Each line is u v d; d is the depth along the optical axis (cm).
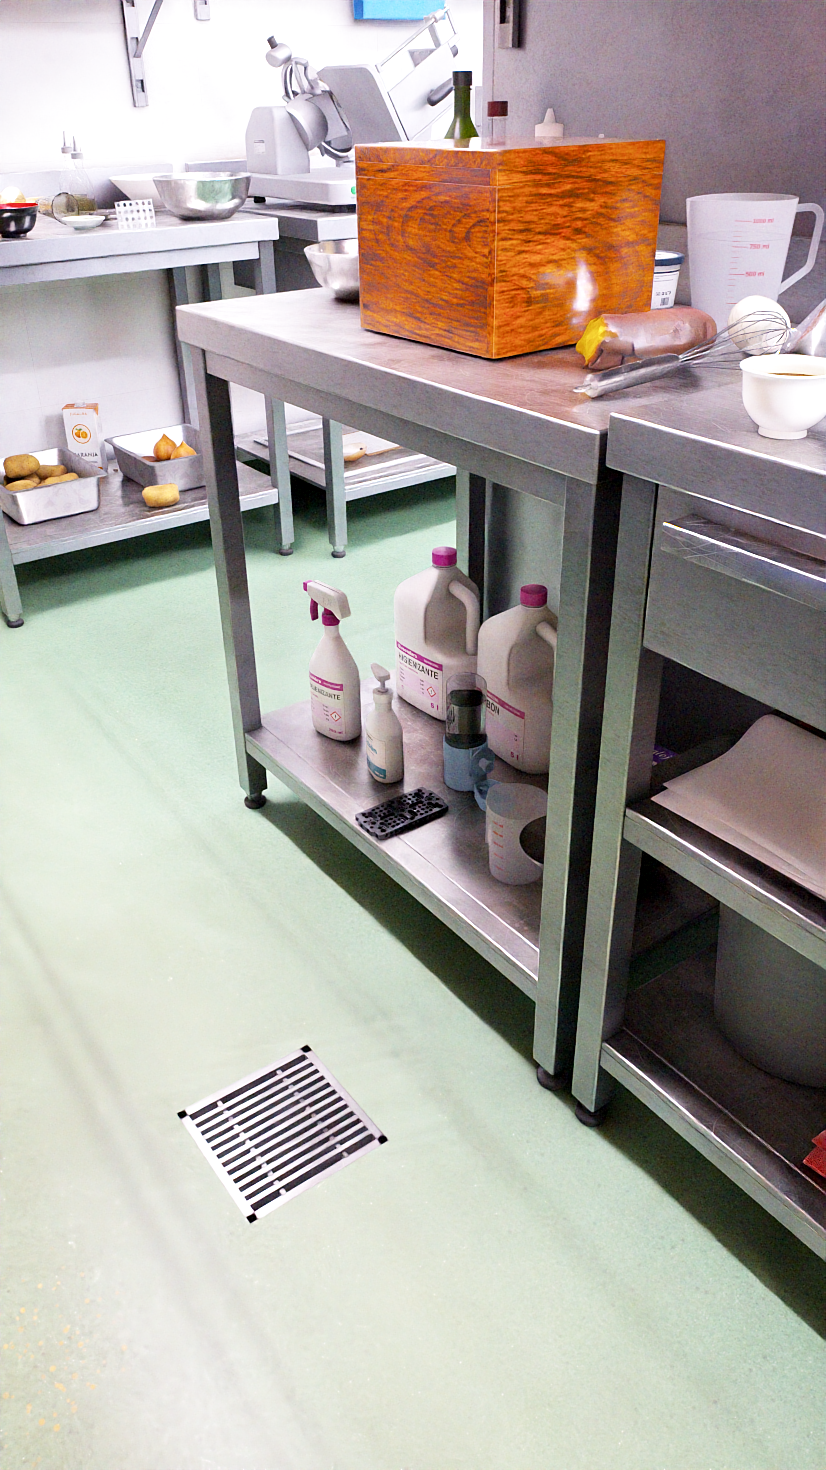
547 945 133.7
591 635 111.2
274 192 292.1
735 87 139.9
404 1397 111.3
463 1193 131.6
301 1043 152.8
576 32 157.5
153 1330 117.8
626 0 149.1
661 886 154.3
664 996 137.2
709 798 113.9
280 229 278.6
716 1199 130.2
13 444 312.8
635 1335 116.3
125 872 187.1
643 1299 119.7
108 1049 152.6
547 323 126.7
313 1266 123.8
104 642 265.7
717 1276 121.9
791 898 100.6
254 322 148.3
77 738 226.4
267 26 307.6
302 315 152.1
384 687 173.2
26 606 285.4
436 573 188.2
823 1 127.5
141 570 305.3
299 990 161.8
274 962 167.1
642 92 151.5
